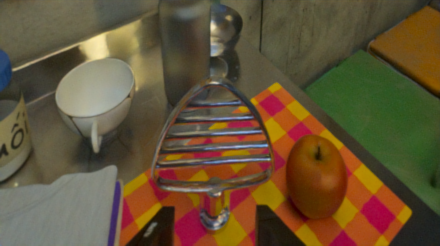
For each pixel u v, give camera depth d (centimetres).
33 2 52.3
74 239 38.3
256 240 25.8
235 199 44.1
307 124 53.3
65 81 50.1
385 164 78.1
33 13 52.7
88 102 52.5
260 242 24.8
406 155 80.2
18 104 44.8
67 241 38.1
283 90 58.4
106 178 43.3
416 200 45.3
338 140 51.4
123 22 61.5
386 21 129.4
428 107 91.4
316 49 105.1
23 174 45.9
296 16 94.2
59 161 47.4
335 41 110.7
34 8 52.6
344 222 42.7
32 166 46.7
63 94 49.6
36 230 38.9
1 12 50.1
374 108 90.2
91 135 46.7
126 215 42.2
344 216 43.2
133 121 52.7
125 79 53.1
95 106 52.9
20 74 52.5
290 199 44.3
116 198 42.5
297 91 58.6
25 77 53.1
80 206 41.0
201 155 48.6
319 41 104.9
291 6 91.5
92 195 41.9
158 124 52.4
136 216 42.2
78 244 37.9
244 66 62.6
